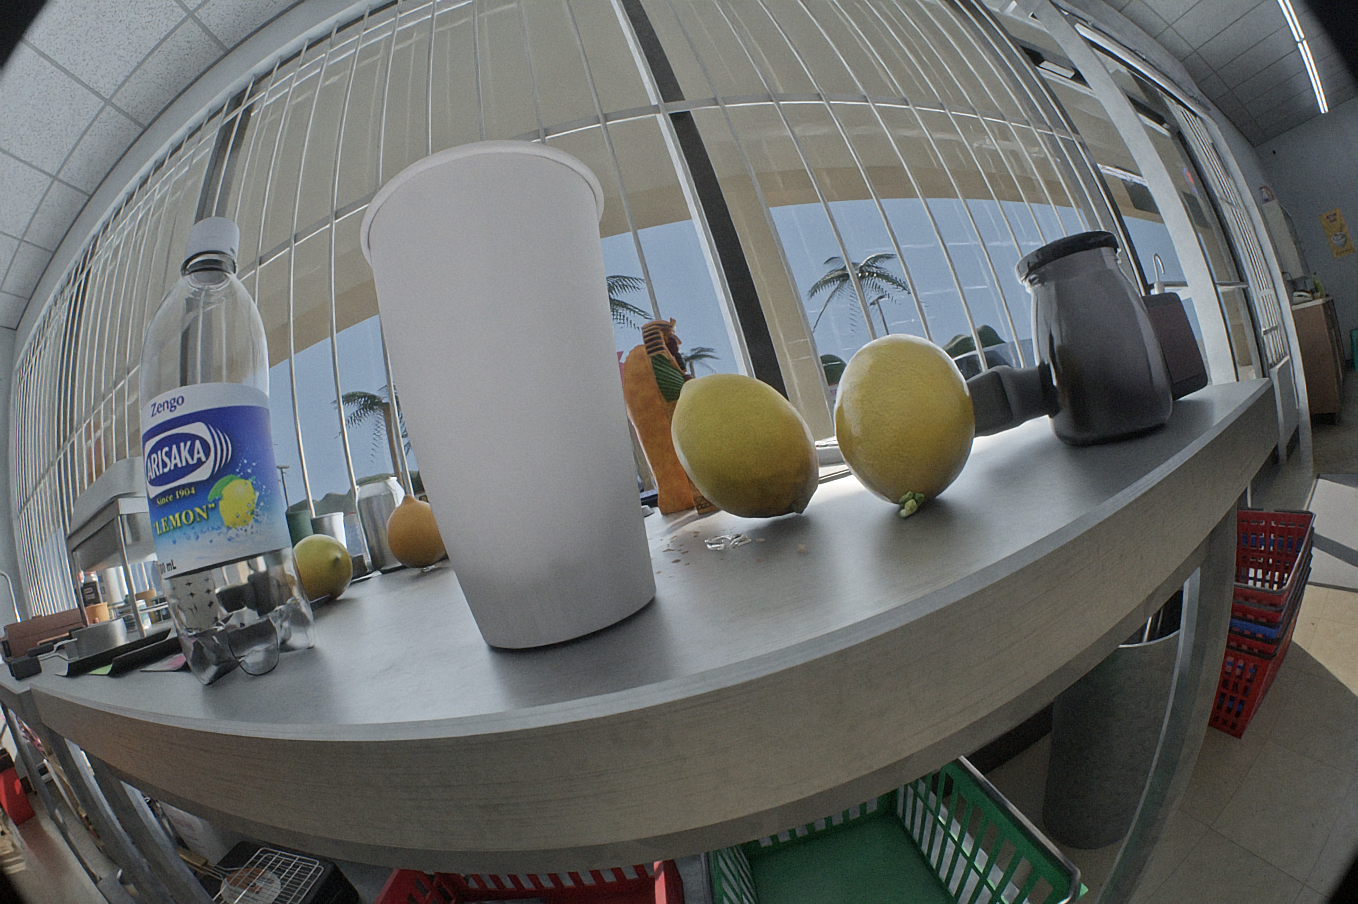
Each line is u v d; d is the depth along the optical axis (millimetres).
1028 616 80
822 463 400
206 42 482
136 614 282
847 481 280
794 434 199
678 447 224
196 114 626
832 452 380
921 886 369
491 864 114
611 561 118
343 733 74
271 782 70
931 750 123
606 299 134
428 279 100
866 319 758
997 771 727
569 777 75
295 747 71
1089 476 110
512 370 105
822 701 78
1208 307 609
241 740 70
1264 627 290
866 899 384
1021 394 185
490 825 74
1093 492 95
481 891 487
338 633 175
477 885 521
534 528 108
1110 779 377
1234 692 343
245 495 126
